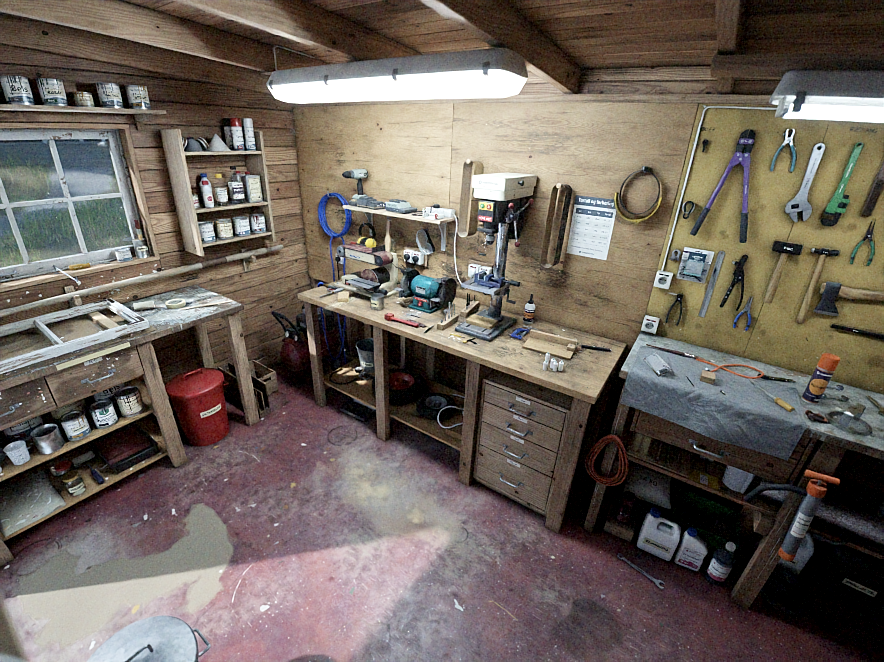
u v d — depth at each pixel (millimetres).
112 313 2226
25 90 1691
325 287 2746
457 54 1348
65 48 1784
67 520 1985
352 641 1570
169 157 2327
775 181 1569
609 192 1938
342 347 3454
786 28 1200
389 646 1560
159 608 1636
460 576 1837
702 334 1908
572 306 2237
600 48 1607
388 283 2640
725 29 981
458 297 2662
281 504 2162
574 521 2133
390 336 3324
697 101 1637
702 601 1749
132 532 1952
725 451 1567
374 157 2674
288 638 1567
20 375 1631
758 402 1502
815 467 1398
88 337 1824
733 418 1487
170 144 2273
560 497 1971
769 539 1569
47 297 2069
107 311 2248
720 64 1142
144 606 1639
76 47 1815
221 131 2585
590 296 2161
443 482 2354
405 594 1752
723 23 947
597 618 1680
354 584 1783
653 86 1783
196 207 2478
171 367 2725
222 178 2675
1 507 1903
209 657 1487
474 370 2017
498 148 2178
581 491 2324
